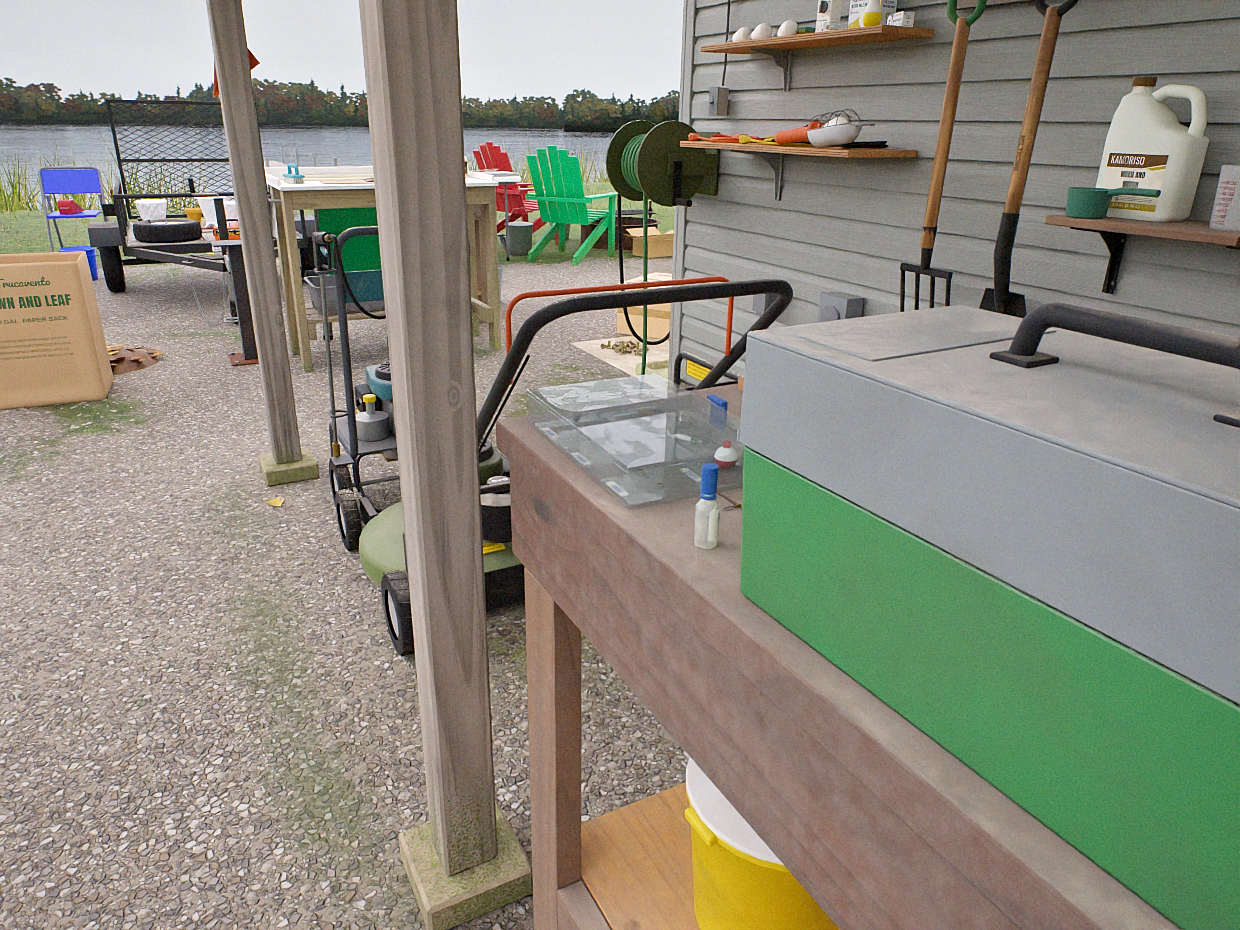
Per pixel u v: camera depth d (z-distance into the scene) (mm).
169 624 2122
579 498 840
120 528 2609
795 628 599
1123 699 387
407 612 1916
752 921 998
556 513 926
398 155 946
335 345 4732
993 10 2196
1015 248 2262
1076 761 416
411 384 1044
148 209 5689
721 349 3537
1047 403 442
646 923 1104
